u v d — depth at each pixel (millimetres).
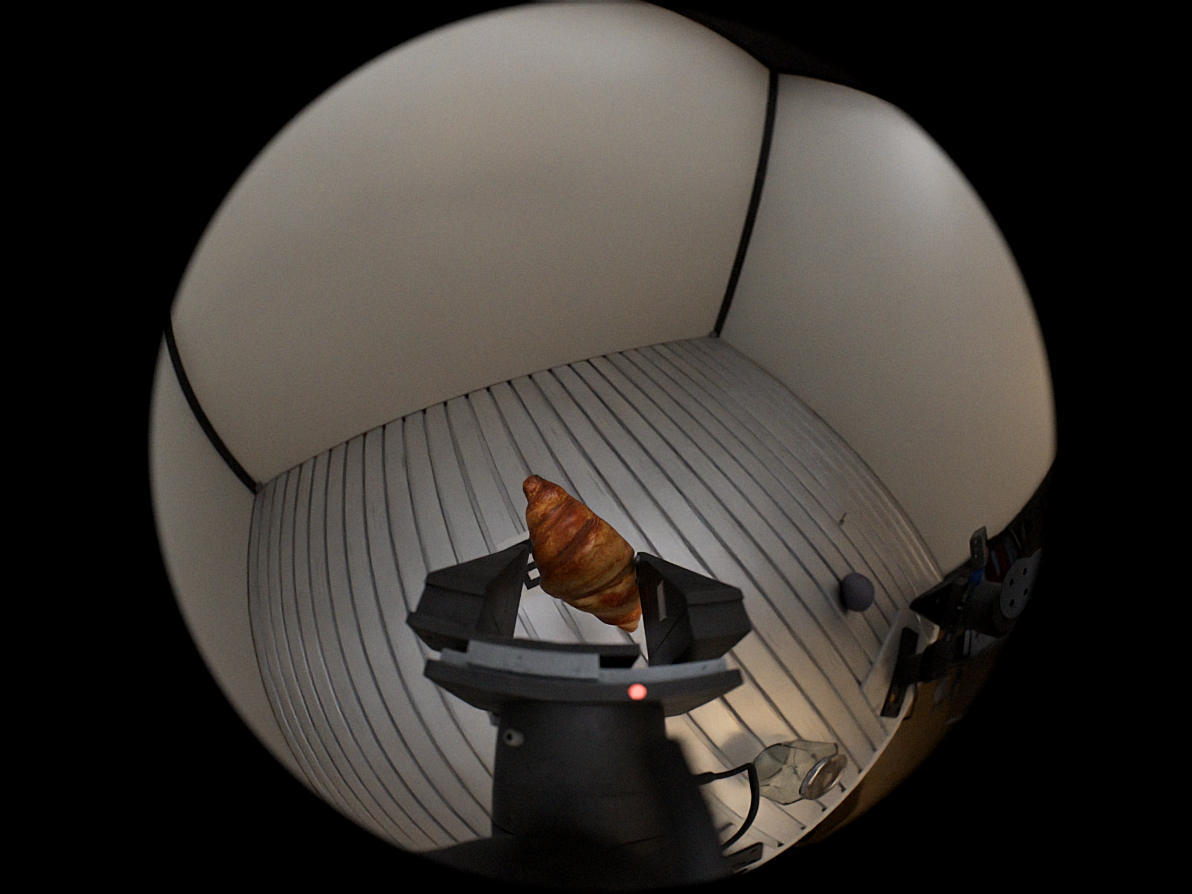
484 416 512
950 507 295
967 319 159
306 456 380
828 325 517
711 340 835
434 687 213
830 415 603
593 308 571
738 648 280
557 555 159
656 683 63
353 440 438
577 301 538
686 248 555
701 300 713
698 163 376
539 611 305
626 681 67
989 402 157
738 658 272
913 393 365
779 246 526
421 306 374
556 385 590
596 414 541
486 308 448
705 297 711
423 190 234
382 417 463
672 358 714
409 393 470
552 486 172
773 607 323
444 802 86
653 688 61
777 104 204
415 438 460
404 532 343
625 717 57
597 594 161
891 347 384
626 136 290
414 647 241
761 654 271
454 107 137
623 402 572
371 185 174
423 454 439
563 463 458
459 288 392
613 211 416
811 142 241
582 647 73
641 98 218
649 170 365
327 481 374
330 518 325
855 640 265
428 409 513
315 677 146
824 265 448
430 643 75
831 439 577
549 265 449
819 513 428
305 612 208
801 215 420
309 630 193
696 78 170
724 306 764
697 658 93
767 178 423
